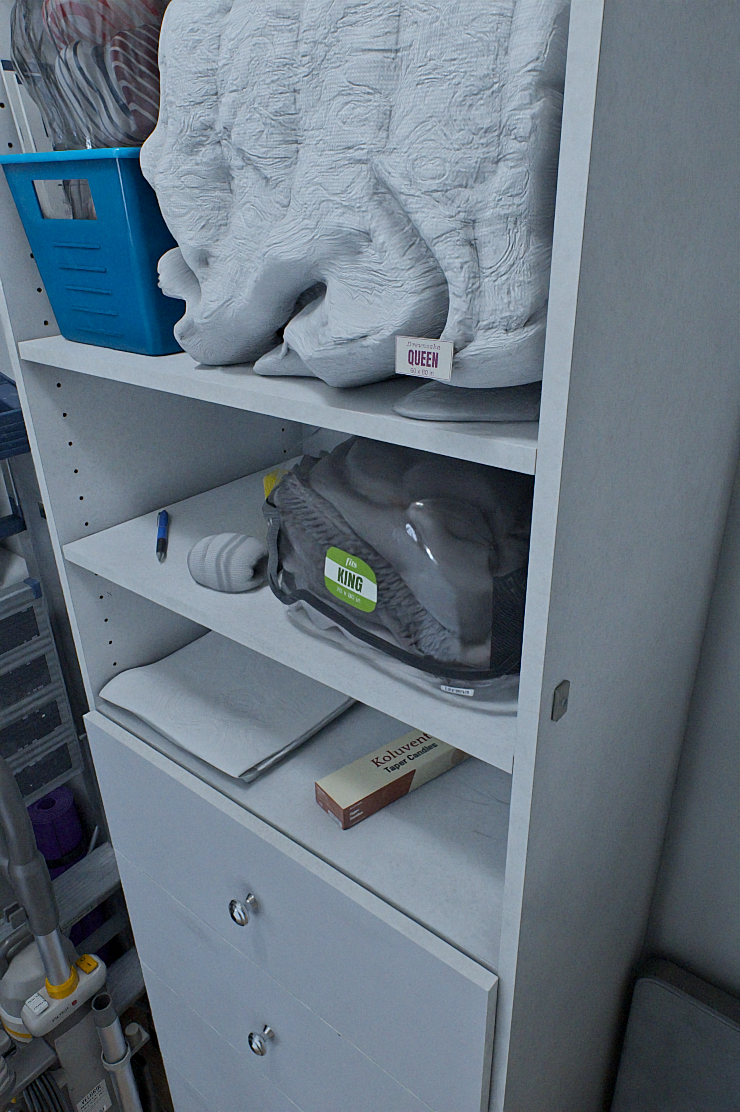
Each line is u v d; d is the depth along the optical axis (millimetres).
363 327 462
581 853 680
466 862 734
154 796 900
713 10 429
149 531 895
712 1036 960
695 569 733
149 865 988
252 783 836
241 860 817
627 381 473
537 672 493
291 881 763
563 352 405
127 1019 1842
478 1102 690
